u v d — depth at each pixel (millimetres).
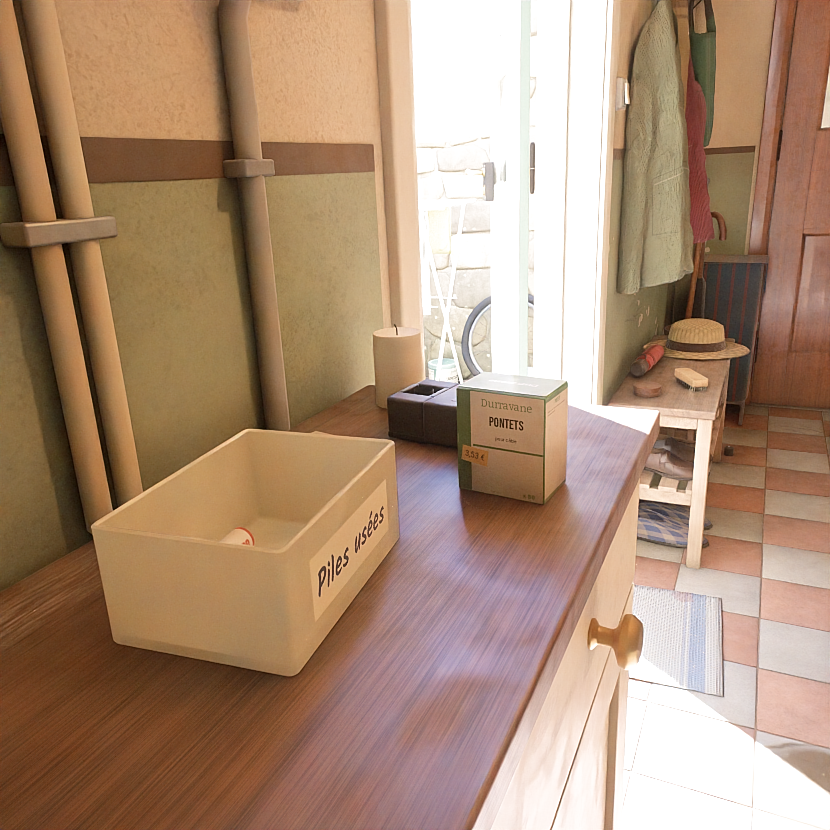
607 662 564
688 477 2005
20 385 404
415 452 553
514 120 1700
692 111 2177
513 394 446
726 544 2131
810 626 1751
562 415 465
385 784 256
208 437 547
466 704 292
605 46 1595
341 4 655
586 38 1601
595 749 549
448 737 276
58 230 393
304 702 297
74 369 414
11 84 367
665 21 1820
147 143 468
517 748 284
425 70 2390
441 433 556
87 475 432
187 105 498
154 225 480
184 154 498
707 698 1532
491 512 452
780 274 3103
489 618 346
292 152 607
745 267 2844
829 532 2175
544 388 453
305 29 610
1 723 294
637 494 630
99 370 436
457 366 3102
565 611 350
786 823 1246
